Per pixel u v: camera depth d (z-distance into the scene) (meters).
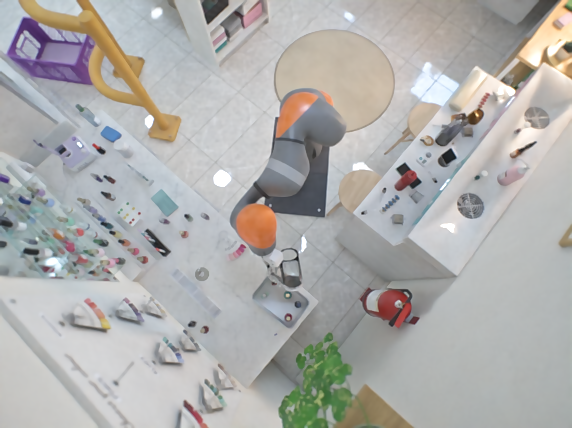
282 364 2.121
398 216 1.563
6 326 0.604
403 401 0.988
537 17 2.757
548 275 0.835
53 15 1.553
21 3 1.584
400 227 1.580
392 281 2.136
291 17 2.800
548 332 0.700
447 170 1.648
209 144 2.516
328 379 0.775
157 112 2.309
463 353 0.905
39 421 0.492
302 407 0.796
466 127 1.673
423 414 0.861
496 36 2.716
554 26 1.781
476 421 0.692
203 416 0.826
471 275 1.211
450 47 2.697
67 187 1.512
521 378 0.673
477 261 1.253
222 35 2.523
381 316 1.442
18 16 2.856
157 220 1.465
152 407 0.698
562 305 0.721
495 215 1.362
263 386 1.489
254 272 1.401
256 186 0.993
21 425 0.465
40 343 0.606
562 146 1.346
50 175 1.529
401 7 2.807
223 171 2.459
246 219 0.937
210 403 0.873
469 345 0.908
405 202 1.610
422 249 1.342
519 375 0.683
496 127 1.462
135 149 1.554
